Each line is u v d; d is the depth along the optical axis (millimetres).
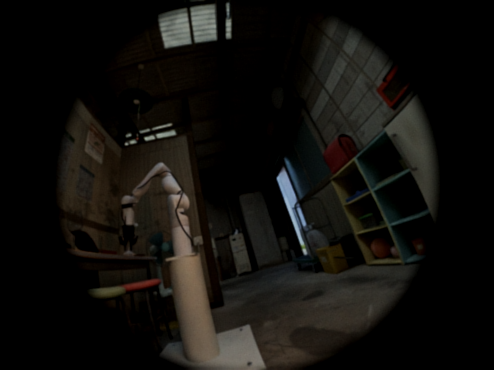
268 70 2700
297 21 1919
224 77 2301
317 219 2557
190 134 2248
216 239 4212
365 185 1606
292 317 887
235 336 798
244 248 3627
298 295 1248
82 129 1361
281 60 2577
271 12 1833
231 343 728
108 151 1782
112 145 1886
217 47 1969
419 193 1078
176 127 3026
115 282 1403
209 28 1856
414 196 1124
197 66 2237
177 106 2770
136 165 2018
